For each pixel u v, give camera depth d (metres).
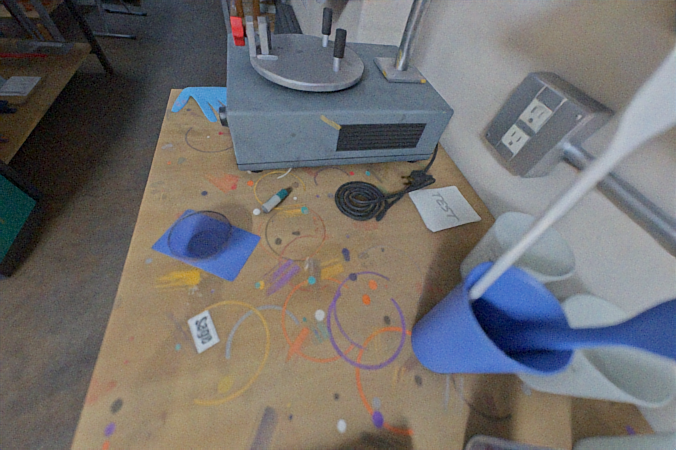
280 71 0.388
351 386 0.279
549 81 0.335
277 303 0.321
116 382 0.254
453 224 0.439
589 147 0.328
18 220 1.161
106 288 1.128
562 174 0.360
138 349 0.272
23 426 0.851
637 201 0.281
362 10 0.566
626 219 0.303
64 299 1.083
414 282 0.366
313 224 0.401
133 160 1.590
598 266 0.333
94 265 1.180
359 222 0.417
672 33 0.257
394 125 0.426
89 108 1.819
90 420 0.237
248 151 0.399
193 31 2.828
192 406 0.251
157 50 2.457
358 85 0.439
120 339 0.275
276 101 0.372
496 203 0.468
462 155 0.536
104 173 1.499
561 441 0.278
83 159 1.539
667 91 0.120
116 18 2.724
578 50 0.330
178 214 0.377
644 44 0.276
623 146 0.137
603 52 0.308
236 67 0.417
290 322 0.309
